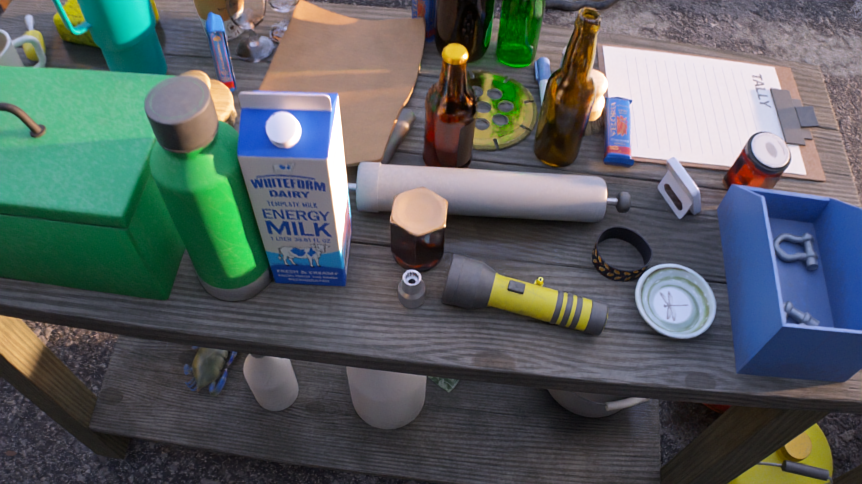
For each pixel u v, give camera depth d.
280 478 1.500
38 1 1.079
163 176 0.620
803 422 0.889
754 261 0.754
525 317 0.797
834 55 2.355
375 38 1.029
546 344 0.780
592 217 0.839
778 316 0.678
